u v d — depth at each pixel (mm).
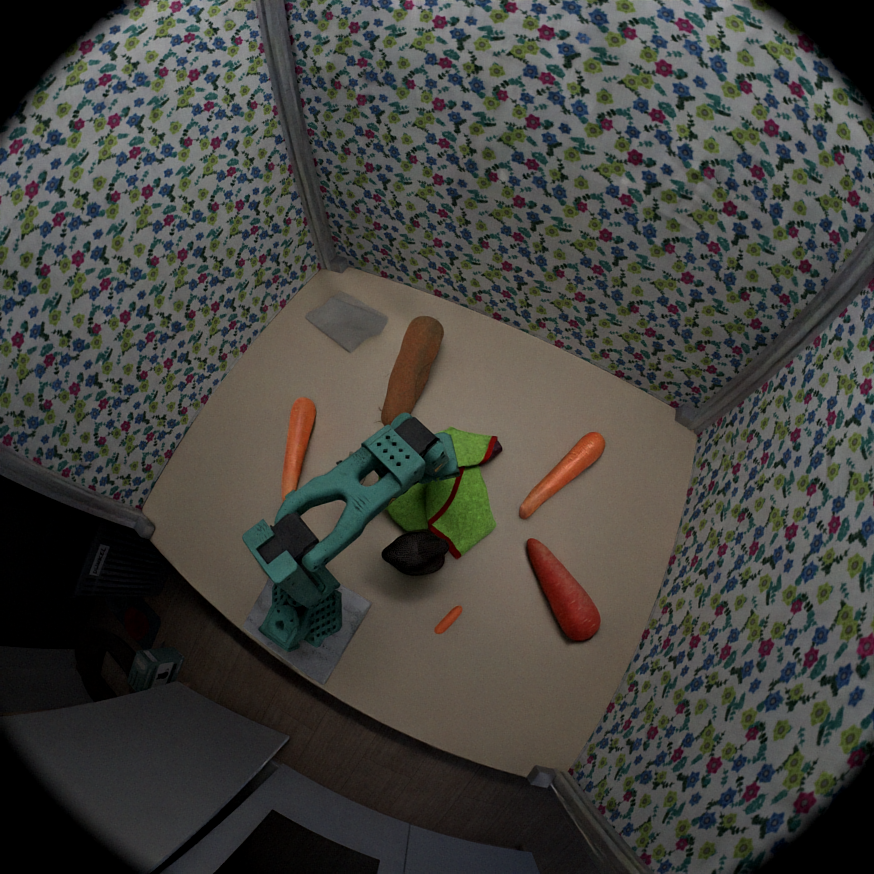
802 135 121
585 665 421
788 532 245
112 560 773
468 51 239
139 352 393
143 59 121
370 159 444
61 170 136
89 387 323
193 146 288
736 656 230
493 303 621
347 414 572
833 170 120
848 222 147
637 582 468
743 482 370
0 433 184
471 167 398
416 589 469
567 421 573
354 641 436
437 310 661
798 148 137
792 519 246
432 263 603
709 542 394
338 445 551
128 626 950
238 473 528
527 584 472
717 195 256
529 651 433
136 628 981
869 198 102
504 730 383
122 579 830
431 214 504
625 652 425
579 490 527
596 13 141
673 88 180
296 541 256
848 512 165
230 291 517
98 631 859
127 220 269
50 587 697
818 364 261
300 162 457
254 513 504
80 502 332
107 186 211
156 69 149
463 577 477
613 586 468
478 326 647
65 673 682
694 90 167
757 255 278
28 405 225
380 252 635
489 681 416
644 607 452
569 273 482
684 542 461
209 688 934
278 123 384
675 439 564
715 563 357
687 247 338
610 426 571
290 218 550
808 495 233
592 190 348
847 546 152
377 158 438
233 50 214
